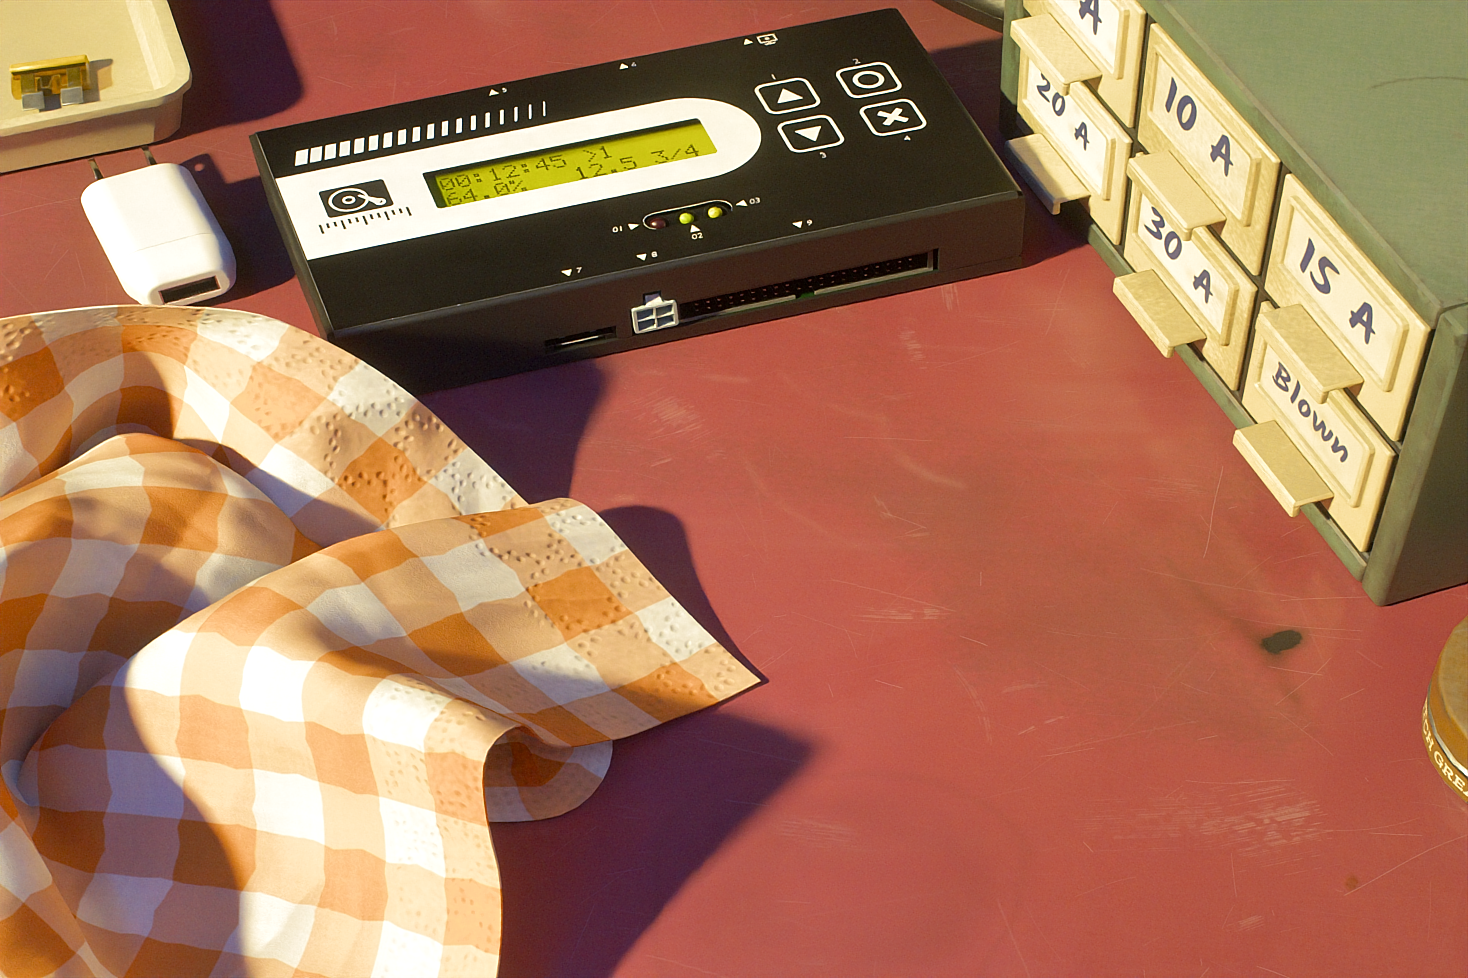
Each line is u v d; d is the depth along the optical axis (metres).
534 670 0.558
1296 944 0.522
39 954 0.494
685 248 0.612
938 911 0.530
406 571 0.556
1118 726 0.558
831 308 0.639
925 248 0.628
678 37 0.706
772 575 0.587
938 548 0.590
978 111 0.683
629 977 0.523
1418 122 0.528
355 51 0.707
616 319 0.620
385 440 0.580
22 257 0.661
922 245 0.627
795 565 0.589
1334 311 0.535
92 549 0.544
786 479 0.605
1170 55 0.559
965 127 0.636
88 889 0.538
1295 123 0.528
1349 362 0.538
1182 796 0.546
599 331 0.626
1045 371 0.624
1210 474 0.602
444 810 0.507
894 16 0.663
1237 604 0.577
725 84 0.649
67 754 0.546
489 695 0.543
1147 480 0.601
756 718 0.562
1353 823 0.540
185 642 0.540
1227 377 0.602
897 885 0.534
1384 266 0.507
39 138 0.669
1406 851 0.535
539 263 0.610
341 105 0.693
